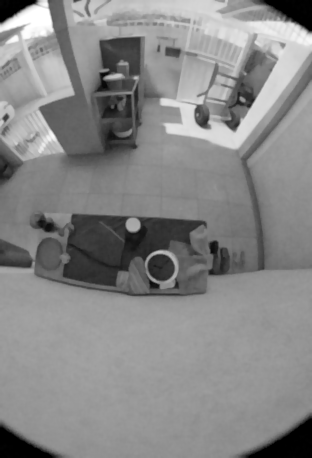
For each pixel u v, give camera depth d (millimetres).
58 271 509
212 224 1387
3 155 1200
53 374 64
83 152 1536
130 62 808
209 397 54
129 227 386
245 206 1463
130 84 917
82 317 236
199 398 55
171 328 228
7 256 481
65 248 536
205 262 522
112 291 518
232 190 1508
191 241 549
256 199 1523
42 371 61
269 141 1103
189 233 572
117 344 161
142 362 122
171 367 112
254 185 1533
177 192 1461
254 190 1557
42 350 95
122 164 1531
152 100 1967
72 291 417
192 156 1605
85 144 1400
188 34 631
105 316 265
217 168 1579
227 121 1793
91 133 1244
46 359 83
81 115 990
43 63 1258
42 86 1893
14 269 480
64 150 1449
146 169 1522
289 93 465
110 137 1509
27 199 1389
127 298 439
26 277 422
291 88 404
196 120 1753
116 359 123
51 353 97
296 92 397
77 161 1537
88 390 60
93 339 163
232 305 330
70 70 505
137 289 480
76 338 153
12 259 510
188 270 518
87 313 263
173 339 185
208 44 757
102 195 1423
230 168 1597
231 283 704
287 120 720
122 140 1466
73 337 153
